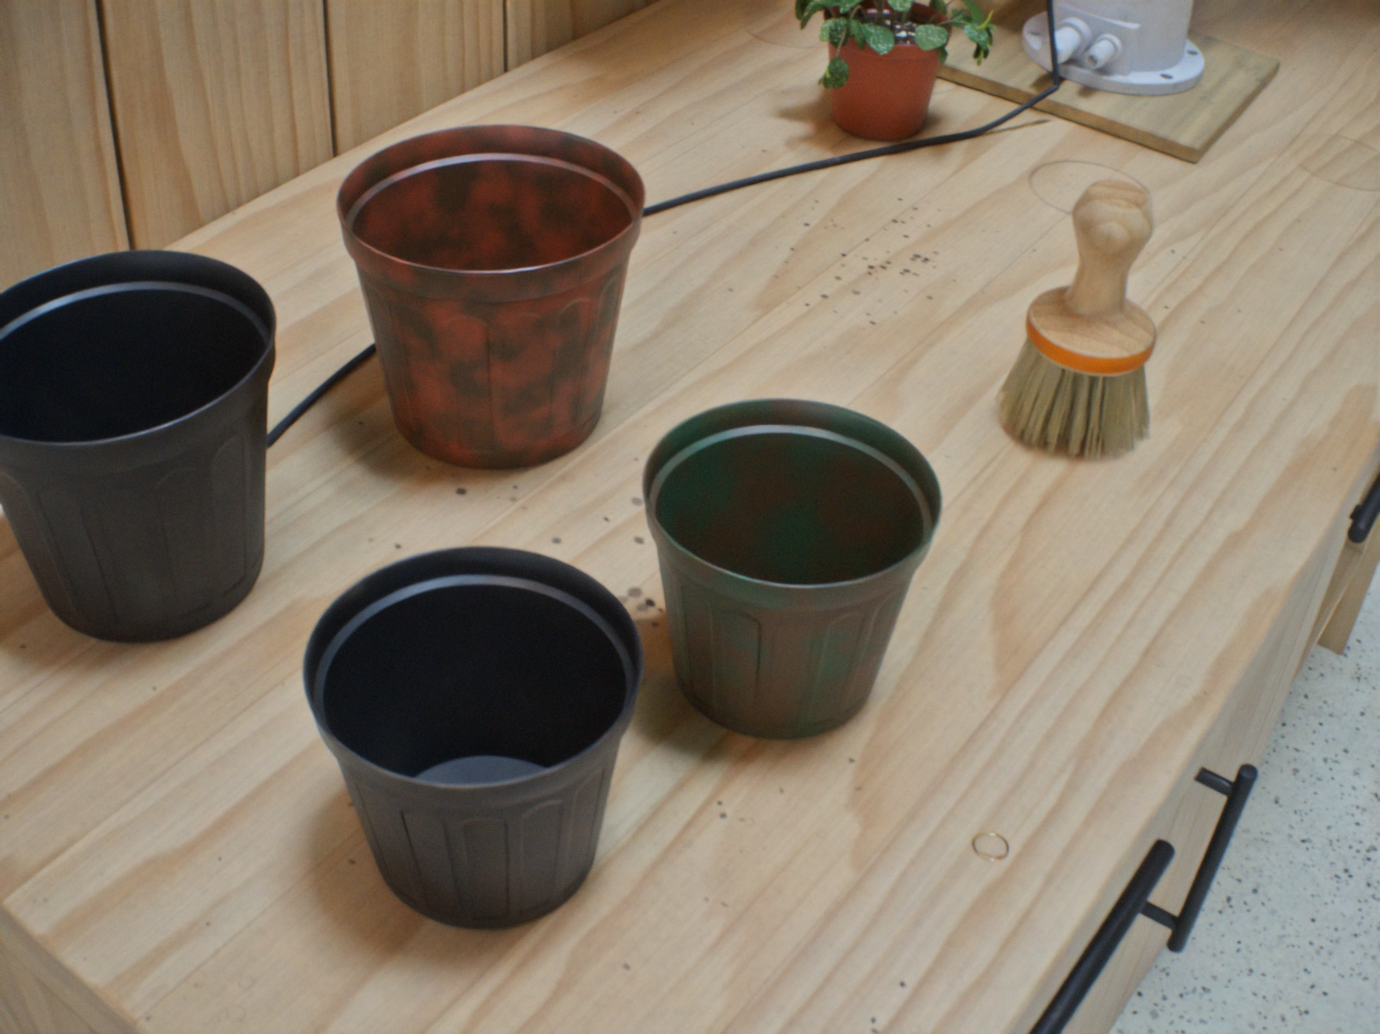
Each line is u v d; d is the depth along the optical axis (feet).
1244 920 5.248
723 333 2.599
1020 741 1.943
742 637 1.796
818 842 1.811
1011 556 2.208
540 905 1.686
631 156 3.060
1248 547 2.246
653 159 3.054
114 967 1.618
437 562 1.731
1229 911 5.278
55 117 2.434
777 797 1.860
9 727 1.870
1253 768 2.903
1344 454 2.433
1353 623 6.168
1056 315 2.314
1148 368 2.586
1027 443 2.410
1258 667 2.195
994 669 2.037
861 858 1.795
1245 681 2.119
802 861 1.789
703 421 1.942
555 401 2.237
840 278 2.744
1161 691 2.017
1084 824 1.843
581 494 2.269
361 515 2.212
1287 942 5.174
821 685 1.853
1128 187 2.214
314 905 1.705
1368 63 3.717
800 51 3.488
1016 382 2.533
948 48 3.450
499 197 2.400
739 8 3.668
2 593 2.052
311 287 2.658
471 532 2.196
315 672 1.619
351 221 2.211
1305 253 2.925
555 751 1.841
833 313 2.661
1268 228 2.990
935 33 2.963
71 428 2.108
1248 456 2.414
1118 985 3.896
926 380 2.524
